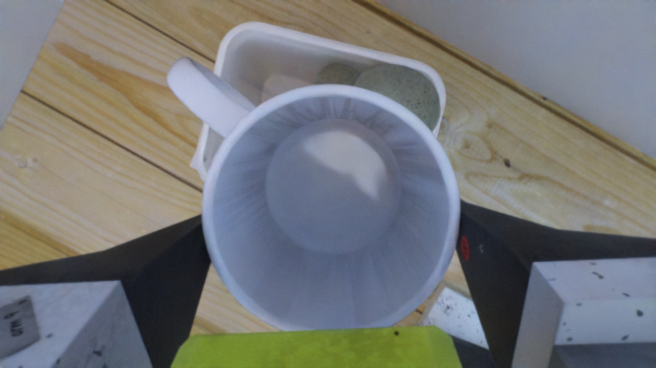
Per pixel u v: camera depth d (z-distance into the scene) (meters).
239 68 0.326
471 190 0.402
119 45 0.400
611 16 0.237
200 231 0.118
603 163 0.397
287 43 0.304
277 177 0.207
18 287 0.076
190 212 0.410
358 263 0.182
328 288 0.155
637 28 0.235
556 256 0.079
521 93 0.394
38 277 0.083
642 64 0.264
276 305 0.127
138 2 0.396
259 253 0.153
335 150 0.205
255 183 0.177
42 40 0.398
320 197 0.208
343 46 0.295
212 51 0.398
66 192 0.411
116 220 0.412
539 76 0.358
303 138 0.205
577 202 0.401
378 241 0.197
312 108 0.141
